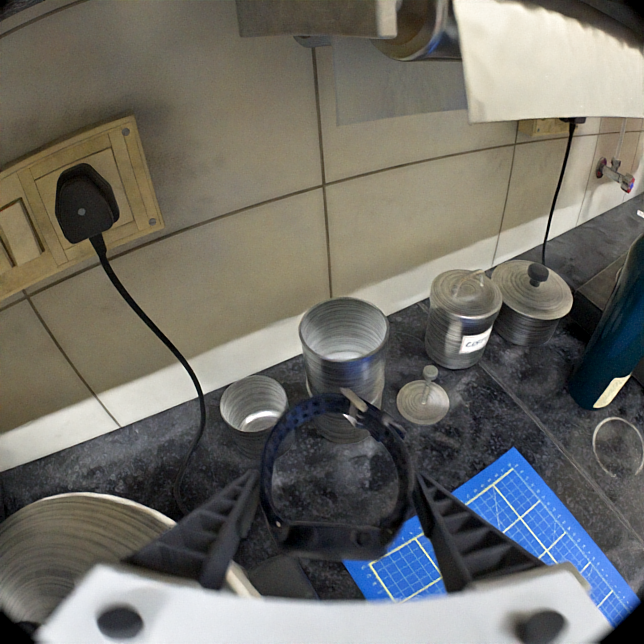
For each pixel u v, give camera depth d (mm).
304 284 432
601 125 531
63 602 129
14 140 202
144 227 277
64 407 367
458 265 552
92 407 388
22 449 365
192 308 380
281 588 191
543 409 404
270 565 203
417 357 483
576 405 399
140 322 358
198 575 61
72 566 149
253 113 290
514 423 397
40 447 379
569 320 503
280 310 439
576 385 394
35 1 138
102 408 396
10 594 124
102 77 213
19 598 123
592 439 360
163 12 202
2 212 201
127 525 181
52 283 286
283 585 192
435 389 442
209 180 309
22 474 367
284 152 326
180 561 70
